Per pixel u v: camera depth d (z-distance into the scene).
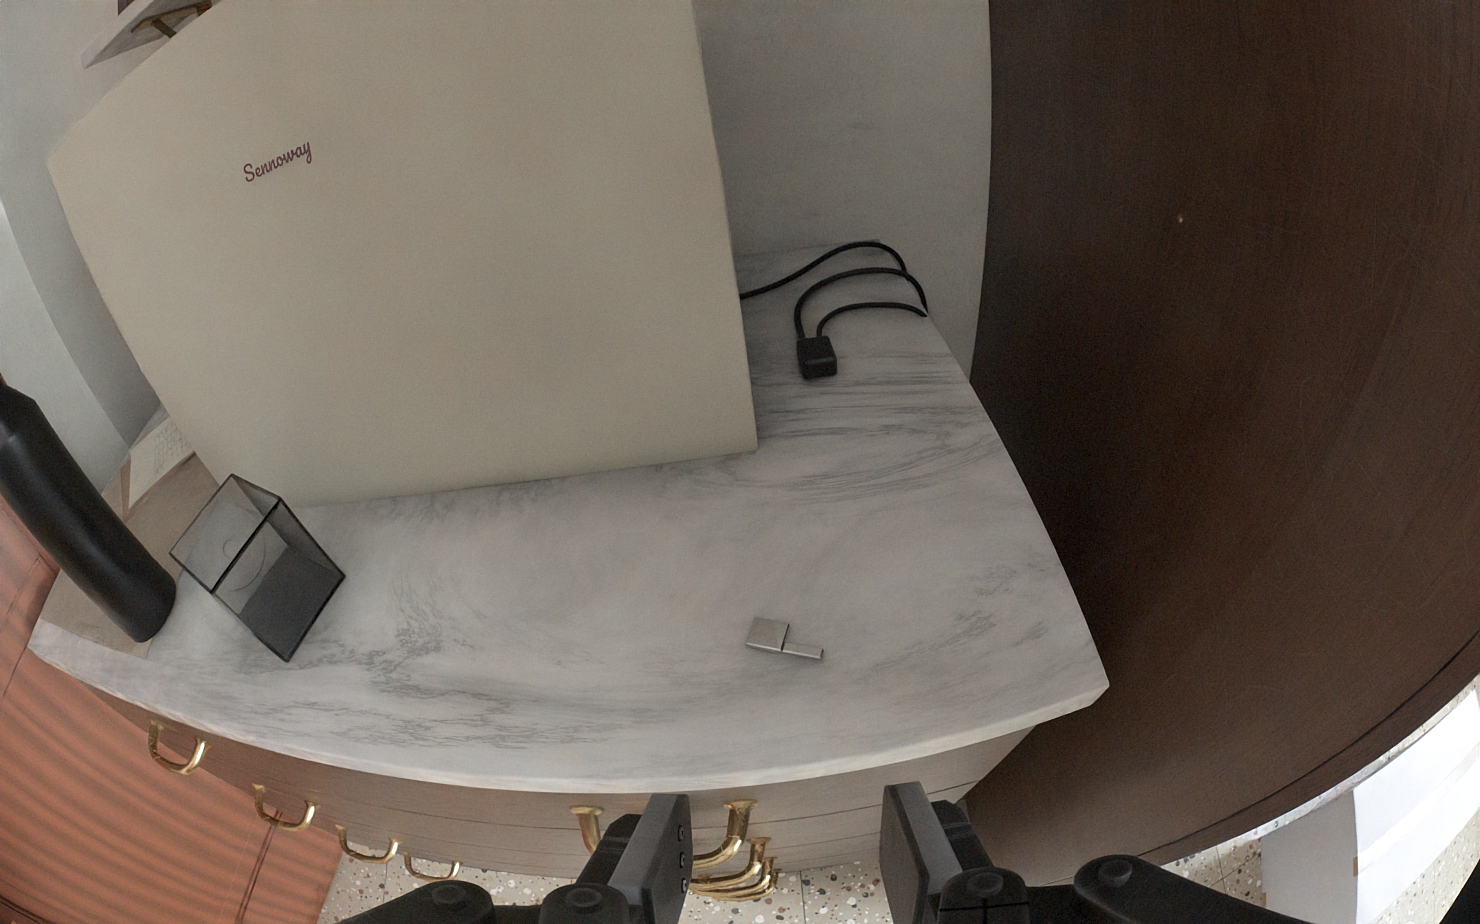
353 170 0.241
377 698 0.268
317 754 0.243
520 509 0.363
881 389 0.395
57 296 0.515
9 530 0.326
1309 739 0.142
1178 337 0.289
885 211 0.560
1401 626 0.095
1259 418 0.218
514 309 0.299
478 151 0.244
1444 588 0.070
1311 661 0.157
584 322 0.307
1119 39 0.260
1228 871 0.478
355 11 0.191
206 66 0.187
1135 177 0.298
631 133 0.245
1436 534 0.081
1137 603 0.352
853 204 0.555
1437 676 0.061
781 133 0.508
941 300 0.627
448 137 0.238
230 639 0.301
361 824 0.511
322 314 0.291
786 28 0.443
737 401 0.345
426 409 0.338
